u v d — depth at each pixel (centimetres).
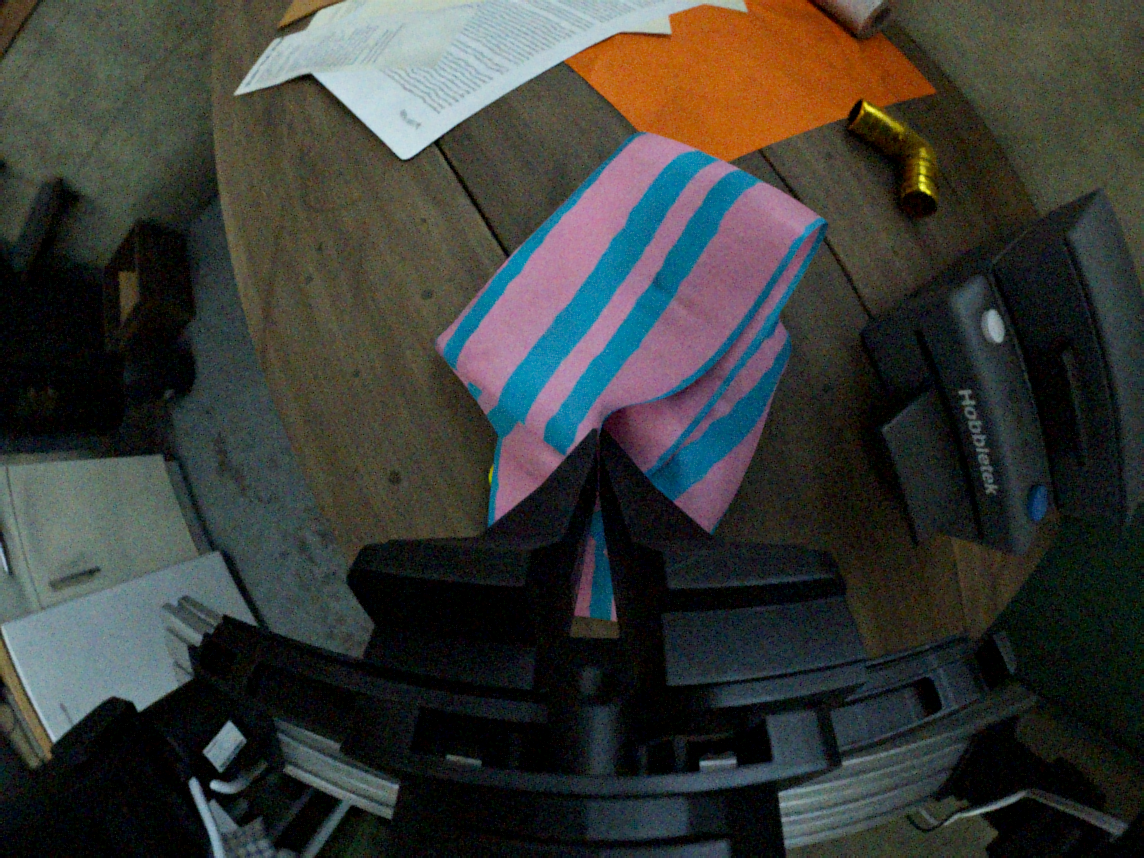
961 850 28.2
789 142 16.5
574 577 9.1
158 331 87.9
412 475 17.5
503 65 17.0
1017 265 8.0
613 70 16.8
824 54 16.2
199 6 31.3
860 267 16.6
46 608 29.0
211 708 12.1
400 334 17.4
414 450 17.5
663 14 16.4
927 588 16.7
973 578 16.5
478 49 17.0
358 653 96.5
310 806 94.5
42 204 30.5
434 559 5.1
